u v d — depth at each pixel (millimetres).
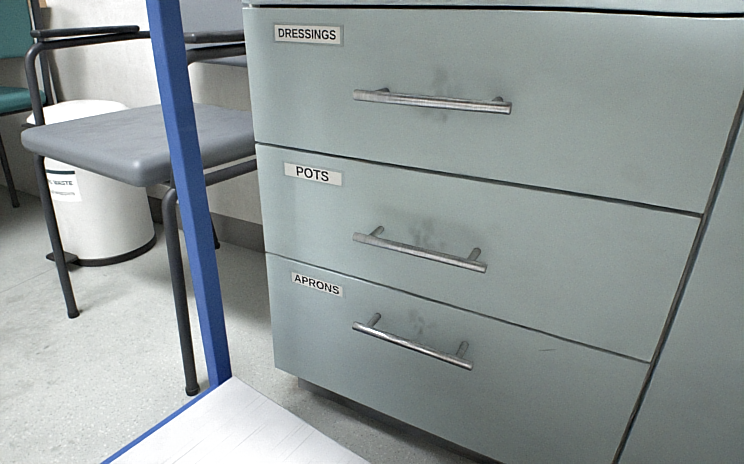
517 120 476
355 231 628
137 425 838
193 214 603
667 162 427
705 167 413
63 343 1040
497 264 547
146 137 853
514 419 622
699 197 425
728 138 411
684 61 391
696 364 482
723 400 482
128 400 893
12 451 776
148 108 1104
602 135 445
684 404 504
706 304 456
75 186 1249
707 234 433
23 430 815
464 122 501
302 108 593
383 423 852
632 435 548
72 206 1273
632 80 416
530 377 585
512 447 642
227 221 1464
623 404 539
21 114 1696
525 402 603
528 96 462
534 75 453
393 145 552
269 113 621
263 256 1426
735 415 482
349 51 533
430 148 531
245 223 1429
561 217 492
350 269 659
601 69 424
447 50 482
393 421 837
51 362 981
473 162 514
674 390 504
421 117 522
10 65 1614
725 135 397
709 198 436
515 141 484
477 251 542
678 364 491
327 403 894
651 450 544
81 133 878
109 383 932
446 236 564
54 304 1178
